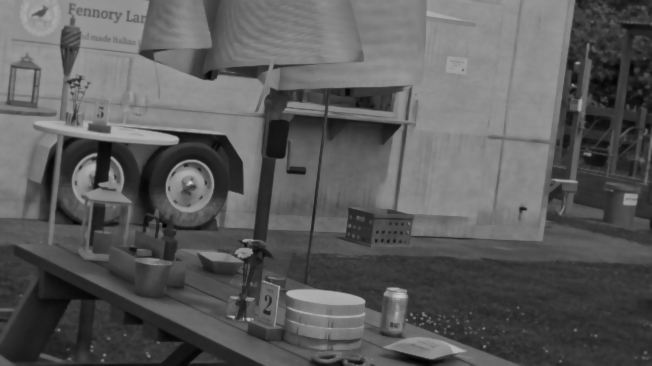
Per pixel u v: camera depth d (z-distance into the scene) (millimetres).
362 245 11829
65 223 10963
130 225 11342
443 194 12945
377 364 3560
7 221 10748
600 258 12911
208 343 3634
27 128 10901
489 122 13159
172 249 4319
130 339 7198
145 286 4083
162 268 4083
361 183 12527
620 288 11106
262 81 3858
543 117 13479
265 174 4139
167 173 11302
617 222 16209
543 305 9816
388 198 12695
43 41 10868
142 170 11438
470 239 13156
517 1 13138
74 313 7672
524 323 9006
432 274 10630
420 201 12824
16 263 8946
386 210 12262
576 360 7985
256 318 3965
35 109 7030
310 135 12196
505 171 13332
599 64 24625
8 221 10754
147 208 11407
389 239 11890
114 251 4407
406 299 3935
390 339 3898
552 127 13543
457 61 12830
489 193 13269
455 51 12805
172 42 3795
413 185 12762
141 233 4423
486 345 8114
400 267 10787
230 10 3802
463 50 12848
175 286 4302
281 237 11716
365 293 9372
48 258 4539
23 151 10909
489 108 13085
